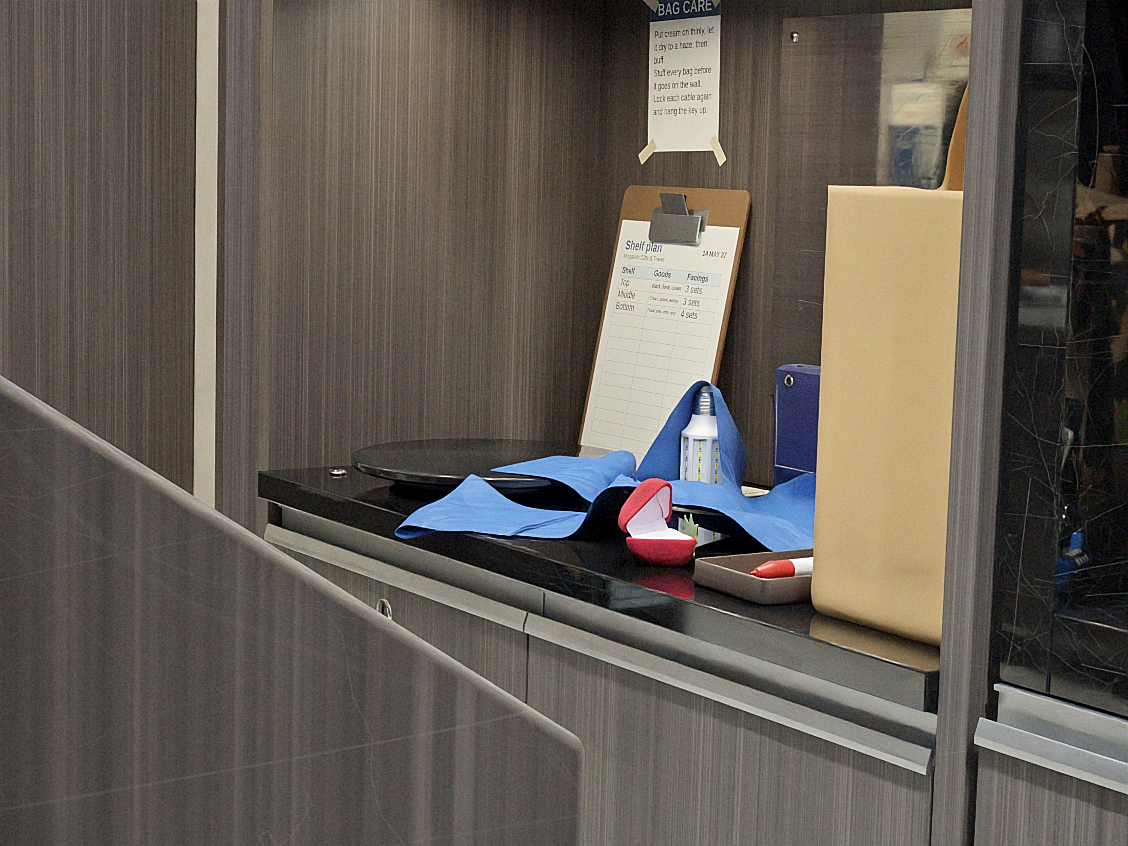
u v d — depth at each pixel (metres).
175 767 0.183
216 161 3.515
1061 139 1.444
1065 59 1.438
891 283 1.632
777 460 2.256
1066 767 1.439
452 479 2.194
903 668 1.553
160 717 0.182
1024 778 1.477
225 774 0.186
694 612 1.753
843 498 1.689
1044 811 1.463
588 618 1.927
